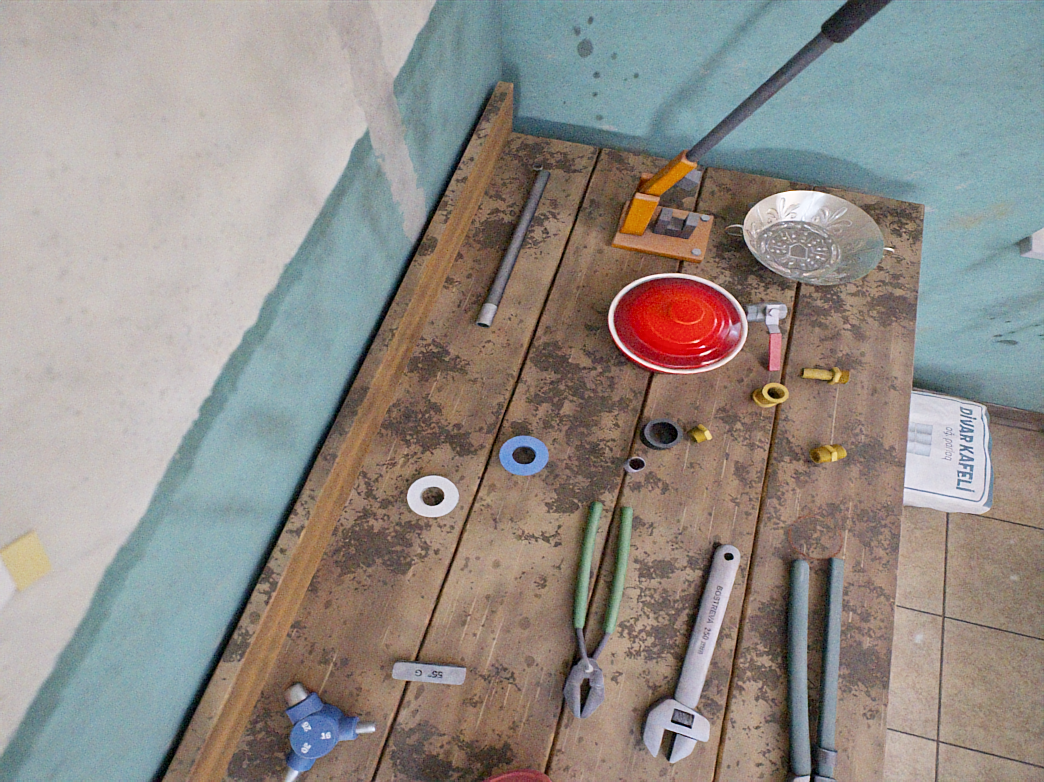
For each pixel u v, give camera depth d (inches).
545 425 24.21
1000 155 26.78
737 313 24.21
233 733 18.91
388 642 20.97
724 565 21.76
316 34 12.44
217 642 17.95
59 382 8.90
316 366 18.36
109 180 8.57
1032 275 35.06
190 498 13.67
